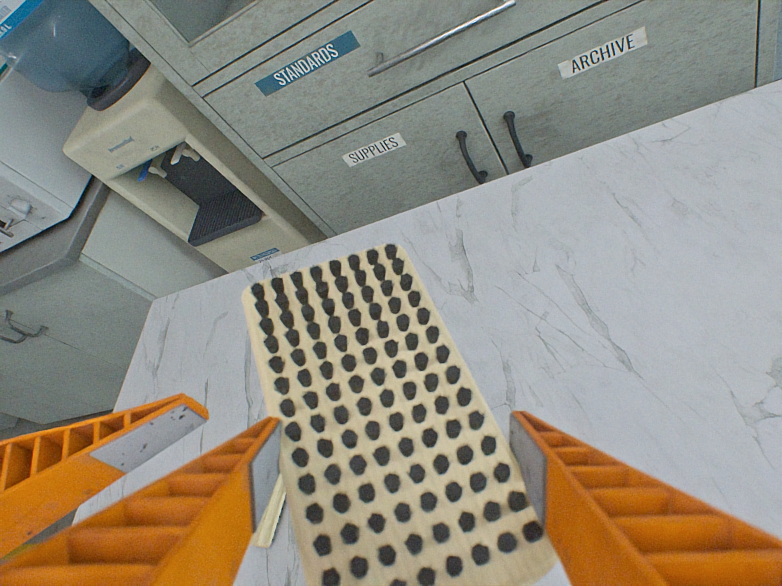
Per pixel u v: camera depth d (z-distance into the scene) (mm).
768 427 379
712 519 87
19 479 170
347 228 1169
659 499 97
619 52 784
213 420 692
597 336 481
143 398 801
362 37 782
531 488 128
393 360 161
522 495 129
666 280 476
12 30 918
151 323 906
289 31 778
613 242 524
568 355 486
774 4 715
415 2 734
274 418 149
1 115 1133
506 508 132
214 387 727
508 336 529
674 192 518
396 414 144
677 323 451
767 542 80
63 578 75
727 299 440
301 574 509
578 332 493
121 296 1316
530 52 791
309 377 152
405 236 688
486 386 513
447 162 988
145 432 166
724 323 431
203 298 862
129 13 765
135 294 1304
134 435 165
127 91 1084
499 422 486
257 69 835
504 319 542
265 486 128
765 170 482
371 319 171
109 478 175
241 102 891
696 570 75
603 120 891
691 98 847
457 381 154
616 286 498
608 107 868
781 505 353
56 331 1503
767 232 452
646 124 894
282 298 172
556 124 902
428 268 636
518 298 547
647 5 724
